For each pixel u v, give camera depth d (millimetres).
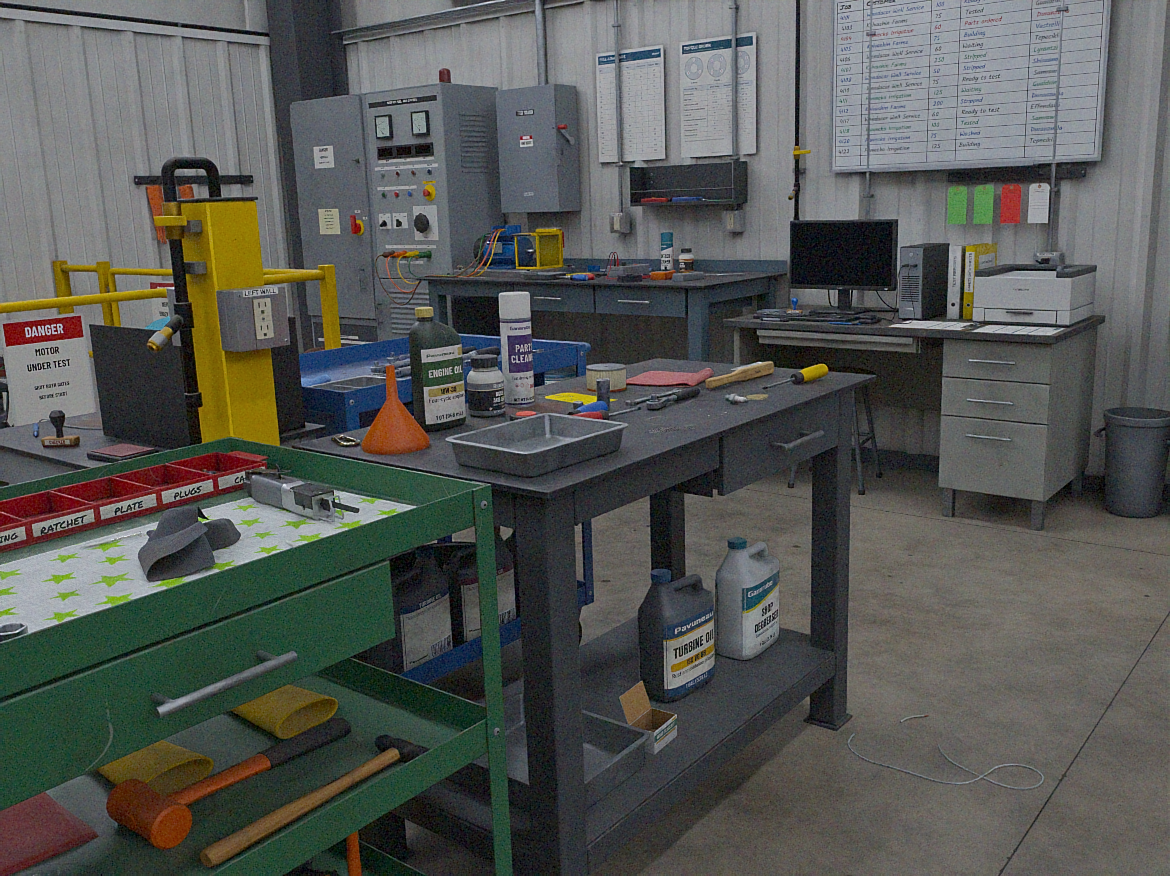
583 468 1723
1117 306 4358
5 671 998
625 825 1924
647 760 2110
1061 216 4407
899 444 5051
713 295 4770
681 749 2148
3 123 5626
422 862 2142
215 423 1910
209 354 1881
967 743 2526
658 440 1902
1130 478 4126
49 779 1042
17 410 3552
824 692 2613
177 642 1136
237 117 6696
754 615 2528
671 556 2828
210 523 1356
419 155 5964
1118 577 3549
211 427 1921
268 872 1263
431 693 1648
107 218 6115
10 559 1395
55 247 5893
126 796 1372
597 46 5681
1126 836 2147
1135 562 3683
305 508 1519
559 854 1785
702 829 2221
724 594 2530
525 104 5792
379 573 1350
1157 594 3392
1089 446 4454
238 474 1695
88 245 6046
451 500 1437
